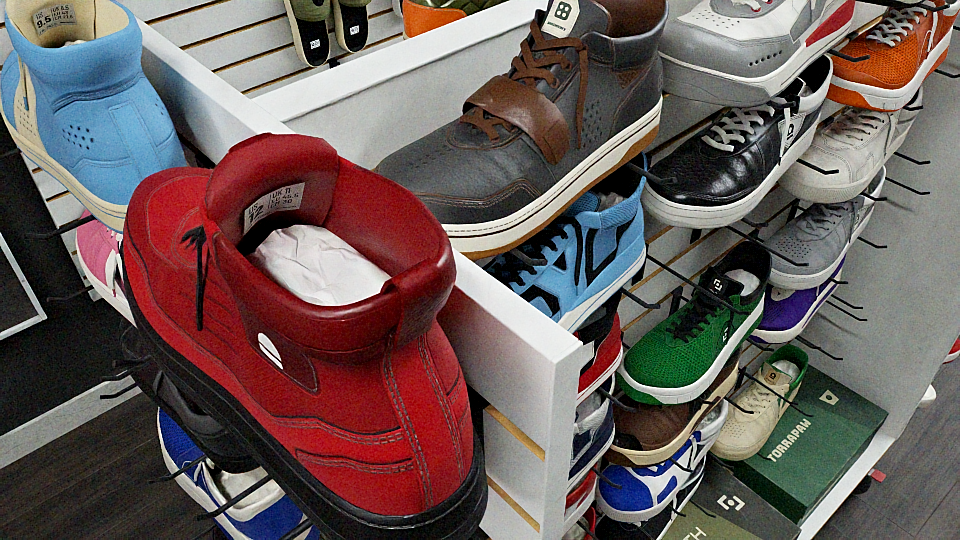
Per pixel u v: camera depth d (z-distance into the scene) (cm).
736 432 147.8
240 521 80.5
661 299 117.2
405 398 32.1
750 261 111.9
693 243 113.6
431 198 51.7
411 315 27.7
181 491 187.5
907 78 98.8
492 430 45.4
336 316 27.5
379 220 34.5
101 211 57.6
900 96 98.7
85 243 74.8
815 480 155.8
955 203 143.0
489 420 45.1
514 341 38.4
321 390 32.1
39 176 162.7
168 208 48.0
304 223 39.3
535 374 38.3
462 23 65.0
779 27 69.7
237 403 41.0
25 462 194.4
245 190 33.2
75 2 55.7
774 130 83.5
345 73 58.5
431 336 32.6
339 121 57.3
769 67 70.0
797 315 130.0
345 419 32.1
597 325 78.6
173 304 42.4
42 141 61.2
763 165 82.5
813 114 87.6
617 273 73.5
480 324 40.3
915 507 181.3
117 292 70.9
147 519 181.9
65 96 51.9
